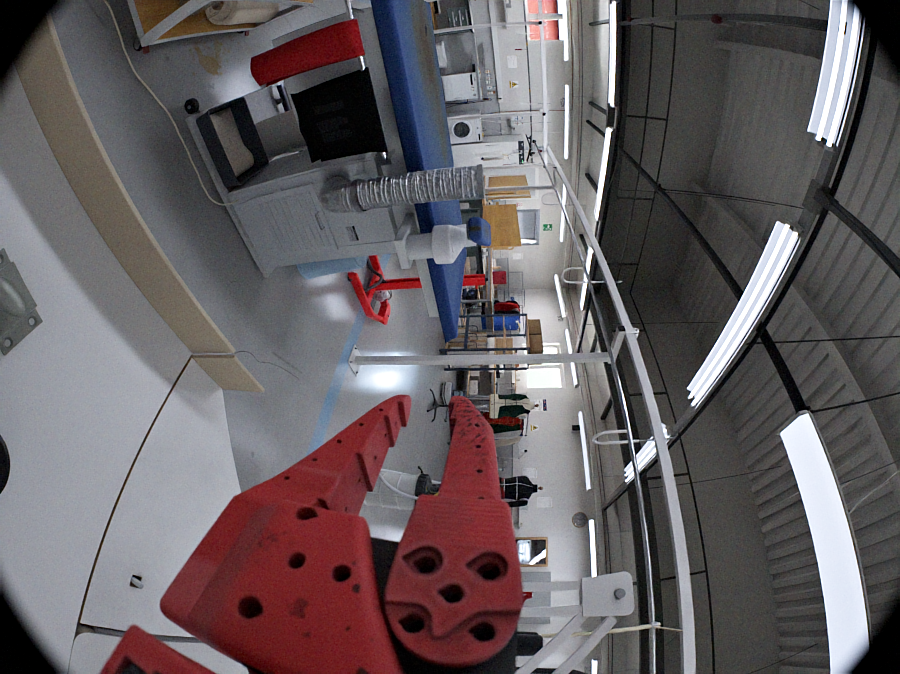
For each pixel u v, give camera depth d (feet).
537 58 17.213
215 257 3.745
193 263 3.370
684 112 17.778
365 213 3.882
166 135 2.626
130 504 0.562
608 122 16.258
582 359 7.199
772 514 13.444
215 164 3.350
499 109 20.323
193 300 0.679
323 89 2.449
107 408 0.548
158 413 0.716
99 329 0.538
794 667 6.612
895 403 6.111
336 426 7.054
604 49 14.351
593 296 6.763
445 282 4.436
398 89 2.625
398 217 4.093
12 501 0.249
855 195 7.723
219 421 0.953
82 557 0.375
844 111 2.178
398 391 11.475
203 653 0.607
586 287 20.643
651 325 27.257
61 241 0.415
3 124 0.193
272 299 5.033
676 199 23.166
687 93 16.661
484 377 26.179
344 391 7.539
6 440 0.269
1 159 0.218
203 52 2.751
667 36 14.051
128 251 0.562
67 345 0.448
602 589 0.752
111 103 1.790
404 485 6.804
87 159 0.374
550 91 18.842
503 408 15.245
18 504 0.261
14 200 0.276
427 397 15.655
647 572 3.219
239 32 3.185
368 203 3.178
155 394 0.707
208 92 3.074
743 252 17.813
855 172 7.254
